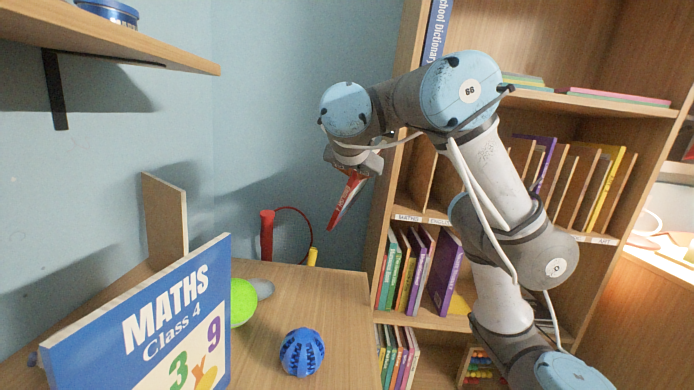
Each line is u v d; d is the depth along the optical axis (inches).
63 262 17.93
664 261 28.88
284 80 34.38
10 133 14.22
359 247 41.06
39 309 16.75
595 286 30.54
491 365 43.16
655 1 27.83
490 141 9.80
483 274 16.32
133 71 21.82
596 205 28.52
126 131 21.85
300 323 20.43
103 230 20.79
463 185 27.67
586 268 31.87
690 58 24.38
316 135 36.32
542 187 29.21
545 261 11.08
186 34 28.09
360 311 22.52
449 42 32.72
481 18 31.96
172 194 19.76
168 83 26.23
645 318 28.17
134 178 23.32
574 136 35.73
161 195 20.86
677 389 24.99
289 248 41.19
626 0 30.89
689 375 24.30
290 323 20.31
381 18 32.32
